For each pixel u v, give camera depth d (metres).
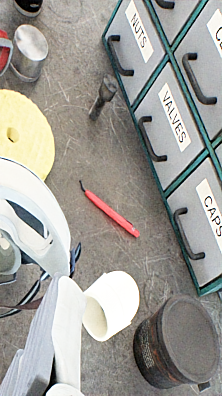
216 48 0.553
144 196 0.681
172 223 0.678
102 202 0.631
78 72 0.724
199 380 0.499
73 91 0.704
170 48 0.629
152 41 0.657
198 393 0.591
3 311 0.526
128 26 0.702
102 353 0.557
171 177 0.663
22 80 0.669
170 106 0.642
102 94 0.649
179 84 0.626
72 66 0.724
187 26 0.593
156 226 0.669
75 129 0.676
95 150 0.676
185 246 0.618
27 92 0.665
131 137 0.717
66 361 0.093
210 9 0.552
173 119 0.640
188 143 0.620
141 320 0.597
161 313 0.516
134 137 0.720
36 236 0.483
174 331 0.513
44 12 0.745
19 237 0.449
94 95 0.719
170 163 0.660
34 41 0.651
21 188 0.390
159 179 0.688
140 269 0.628
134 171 0.692
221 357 0.627
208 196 0.600
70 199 0.624
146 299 0.613
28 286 0.551
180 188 0.649
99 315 0.522
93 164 0.664
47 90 0.683
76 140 0.669
